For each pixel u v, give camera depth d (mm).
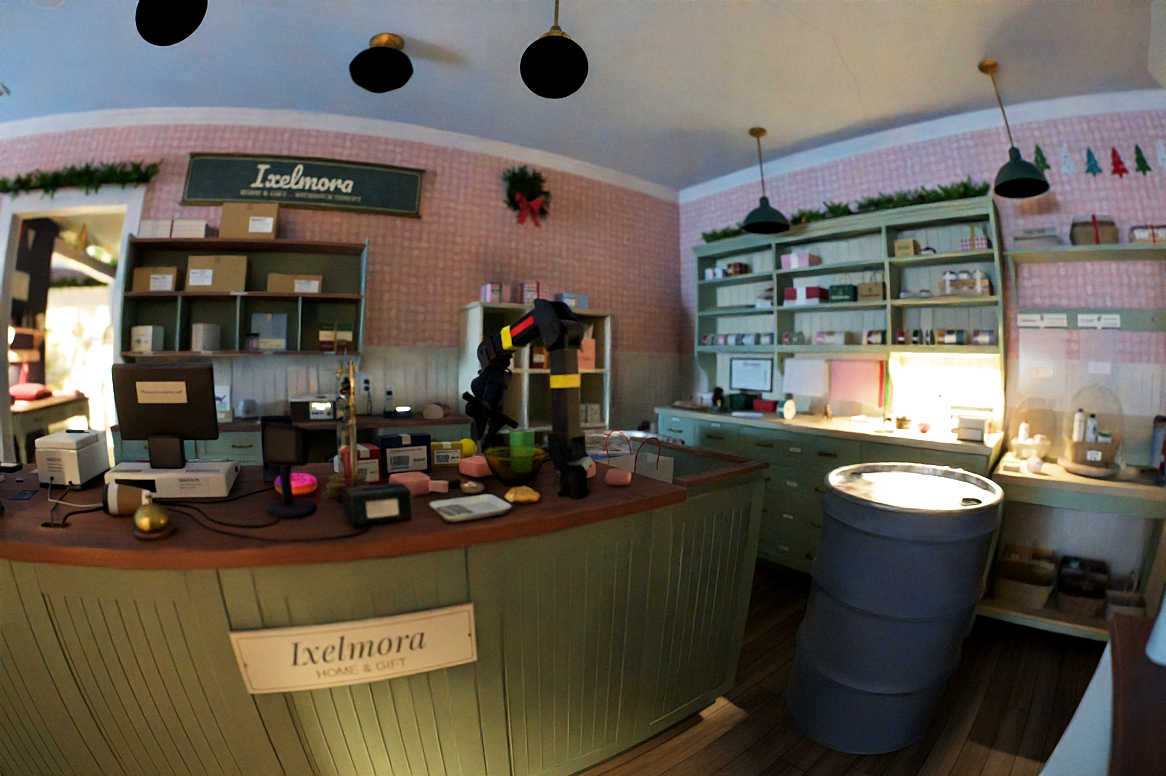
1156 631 180
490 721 850
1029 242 1449
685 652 1186
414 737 759
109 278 4044
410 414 2485
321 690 664
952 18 1080
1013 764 609
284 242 2070
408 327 2719
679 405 3198
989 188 1590
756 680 1480
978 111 1647
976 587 917
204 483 789
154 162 1761
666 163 3222
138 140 1672
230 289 1945
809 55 1673
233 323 2136
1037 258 1478
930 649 908
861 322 2543
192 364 799
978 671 1134
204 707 528
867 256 2476
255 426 1933
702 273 3466
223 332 2106
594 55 1911
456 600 812
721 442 2795
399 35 1655
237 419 2061
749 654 1670
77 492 622
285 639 624
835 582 1155
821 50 1611
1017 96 1360
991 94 1452
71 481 615
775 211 2458
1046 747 585
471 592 829
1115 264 1136
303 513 779
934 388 2131
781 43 1631
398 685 748
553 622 938
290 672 622
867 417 2494
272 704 602
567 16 1609
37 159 1243
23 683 284
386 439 1136
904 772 805
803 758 1008
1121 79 750
